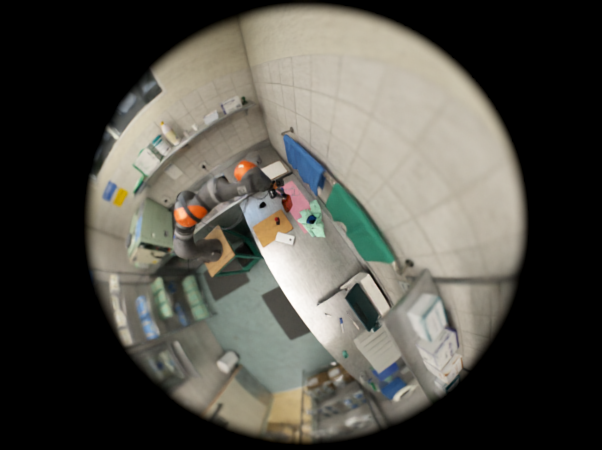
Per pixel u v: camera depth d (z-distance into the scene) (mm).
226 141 936
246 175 475
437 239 227
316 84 263
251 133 1033
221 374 694
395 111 161
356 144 339
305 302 756
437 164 152
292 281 808
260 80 474
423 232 272
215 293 1508
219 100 545
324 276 816
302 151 542
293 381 972
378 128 233
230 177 1136
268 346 1247
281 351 1221
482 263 91
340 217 569
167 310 646
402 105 137
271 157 1206
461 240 151
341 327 633
